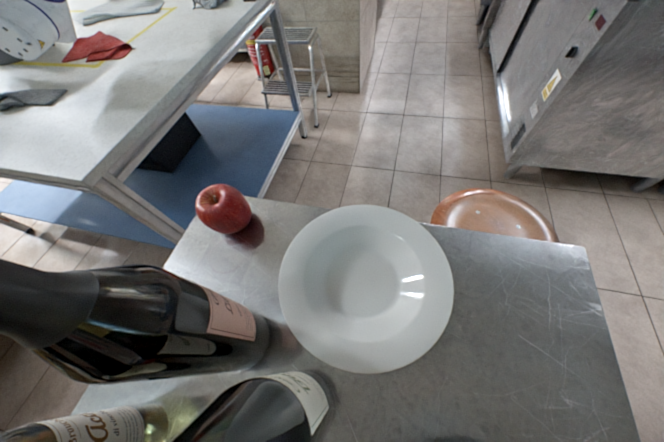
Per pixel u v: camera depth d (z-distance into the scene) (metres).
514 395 0.249
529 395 0.248
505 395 0.249
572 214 1.306
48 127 0.654
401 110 1.896
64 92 0.743
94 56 0.854
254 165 1.392
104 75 0.783
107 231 1.245
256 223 0.390
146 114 0.643
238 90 2.276
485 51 2.217
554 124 1.094
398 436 0.241
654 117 0.977
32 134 0.643
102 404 0.280
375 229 0.332
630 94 0.930
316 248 0.325
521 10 1.490
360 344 0.258
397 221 0.326
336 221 0.337
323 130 1.865
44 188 1.463
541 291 0.297
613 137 1.082
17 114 0.706
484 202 0.711
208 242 0.380
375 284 0.315
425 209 1.410
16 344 1.229
